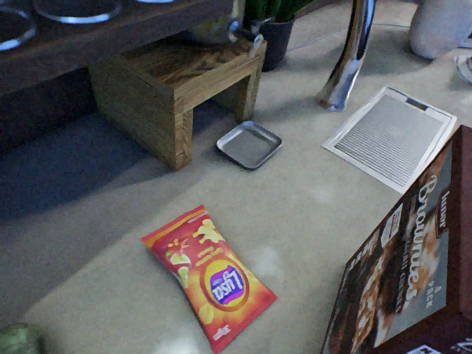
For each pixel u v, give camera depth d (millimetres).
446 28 923
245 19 749
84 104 636
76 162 569
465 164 258
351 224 560
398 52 1049
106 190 538
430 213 273
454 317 177
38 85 544
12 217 483
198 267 423
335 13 1201
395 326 241
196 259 428
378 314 283
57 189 527
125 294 431
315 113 763
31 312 402
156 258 471
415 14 984
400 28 1189
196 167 599
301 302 456
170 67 489
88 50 270
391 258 316
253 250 501
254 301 438
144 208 525
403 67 983
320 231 541
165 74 474
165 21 317
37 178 536
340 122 753
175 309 427
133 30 294
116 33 282
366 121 775
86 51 269
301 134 704
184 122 518
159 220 514
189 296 415
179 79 471
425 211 285
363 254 428
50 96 571
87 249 466
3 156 557
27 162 555
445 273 206
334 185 616
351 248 527
